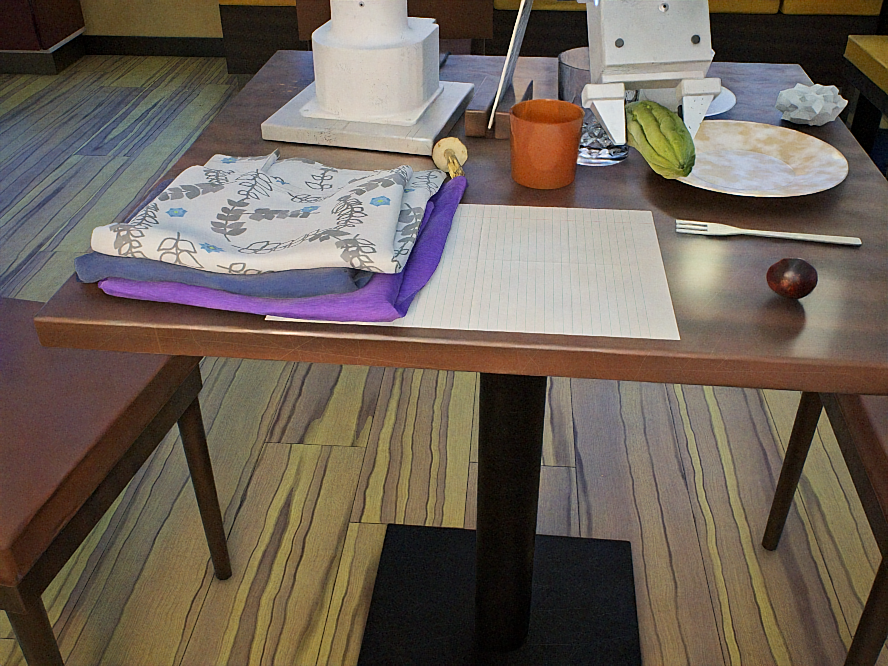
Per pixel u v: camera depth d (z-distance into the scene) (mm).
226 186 791
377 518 1530
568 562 1431
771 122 1000
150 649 1309
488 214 805
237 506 1555
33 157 2878
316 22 1943
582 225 786
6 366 1106
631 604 1360
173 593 1396
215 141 956
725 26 3049
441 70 1163
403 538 1475
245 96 1078
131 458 1079
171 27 3751
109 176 2750
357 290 666
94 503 1014
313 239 669
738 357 619
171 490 1589
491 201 829
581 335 640
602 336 639
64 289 696
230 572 1420
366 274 670
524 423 1066
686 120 639
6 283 2203
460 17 1944
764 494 1577
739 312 666
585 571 1415
